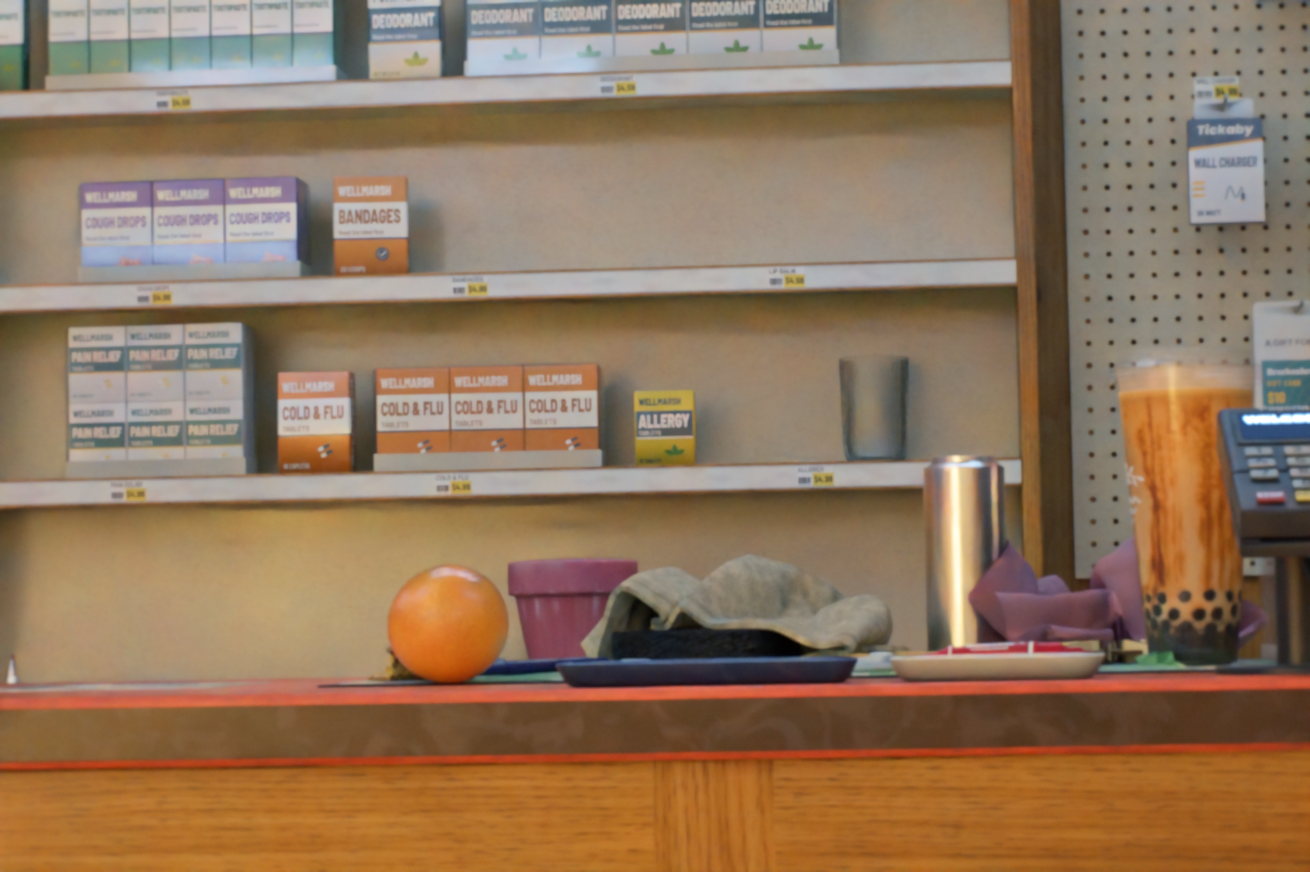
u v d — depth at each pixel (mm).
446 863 1887
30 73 3983
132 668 3932
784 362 3884
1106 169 3854
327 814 1895
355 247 3796
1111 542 3830
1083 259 3851
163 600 3933
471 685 2055
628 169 3913
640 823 1879
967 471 2355
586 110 3911
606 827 1881
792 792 1873
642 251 3906
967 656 1871
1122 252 3847
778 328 3887
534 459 3764
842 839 1869
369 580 3913
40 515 3951
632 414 3896
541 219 3919
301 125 3950
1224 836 1850
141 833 1904
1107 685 1843
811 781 1872
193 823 1901
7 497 3792
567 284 3750
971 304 3869
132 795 1905
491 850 1886
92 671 3936
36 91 3816
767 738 1856
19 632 3946
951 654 2137
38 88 3981
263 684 2247
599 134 3918
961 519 2354
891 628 2364
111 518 3944
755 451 3881
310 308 3937
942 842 1864
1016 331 3843
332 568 3917
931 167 3882
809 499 3873
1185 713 1836
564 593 3601
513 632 3894
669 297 3889
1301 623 1940
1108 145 3855
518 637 3894
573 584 3599
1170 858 1852
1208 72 3850
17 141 3979
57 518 3949
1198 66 3851
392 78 3800
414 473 3753
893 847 1866
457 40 3939
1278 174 3836
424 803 1890
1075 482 3837
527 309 3914
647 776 1880
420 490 3751
